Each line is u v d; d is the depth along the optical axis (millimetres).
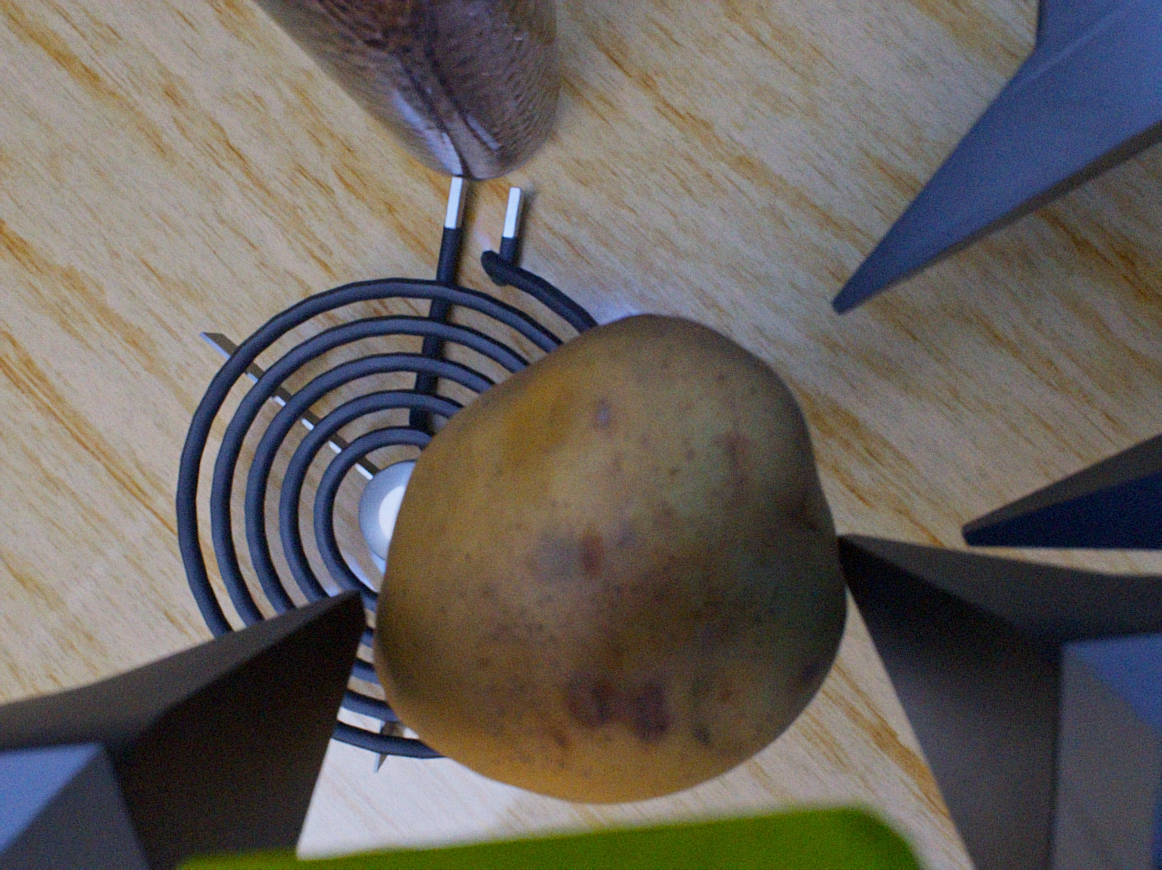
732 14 313
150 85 332
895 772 296
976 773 78
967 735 79
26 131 336
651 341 105
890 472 300
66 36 336
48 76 336
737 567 96
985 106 303
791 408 106
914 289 302
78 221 333
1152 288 295
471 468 104
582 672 94
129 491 326
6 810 57
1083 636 64
